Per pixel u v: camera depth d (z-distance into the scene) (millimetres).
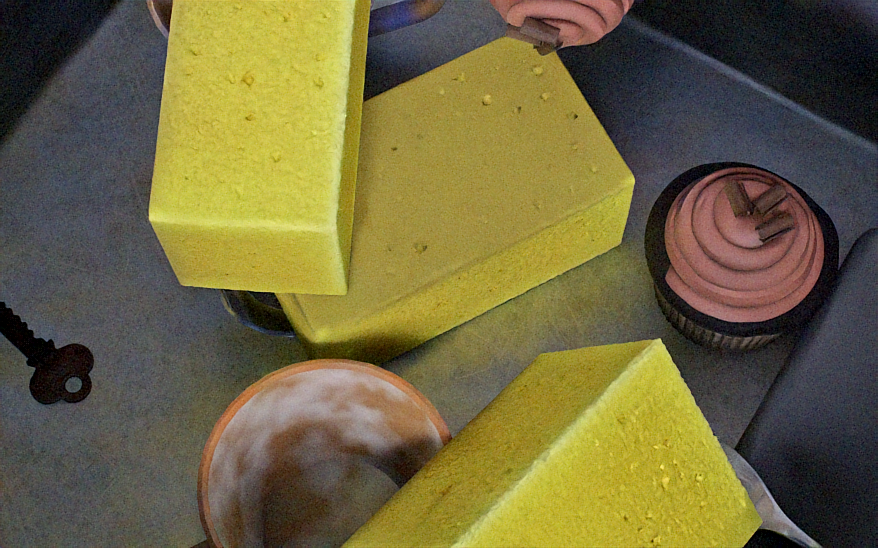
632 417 534
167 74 543
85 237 664
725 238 600
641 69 689
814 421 600
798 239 603
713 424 635
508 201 608
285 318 650
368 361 634
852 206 667
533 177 611
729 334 611
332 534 615
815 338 612
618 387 532
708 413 637
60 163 675
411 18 669
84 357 643
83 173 673
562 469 516
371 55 692
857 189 669
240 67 544
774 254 597
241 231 535
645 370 540
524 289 650
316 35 547
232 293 654
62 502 626
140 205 668
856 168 673
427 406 572
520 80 625
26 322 651
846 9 616
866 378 606
